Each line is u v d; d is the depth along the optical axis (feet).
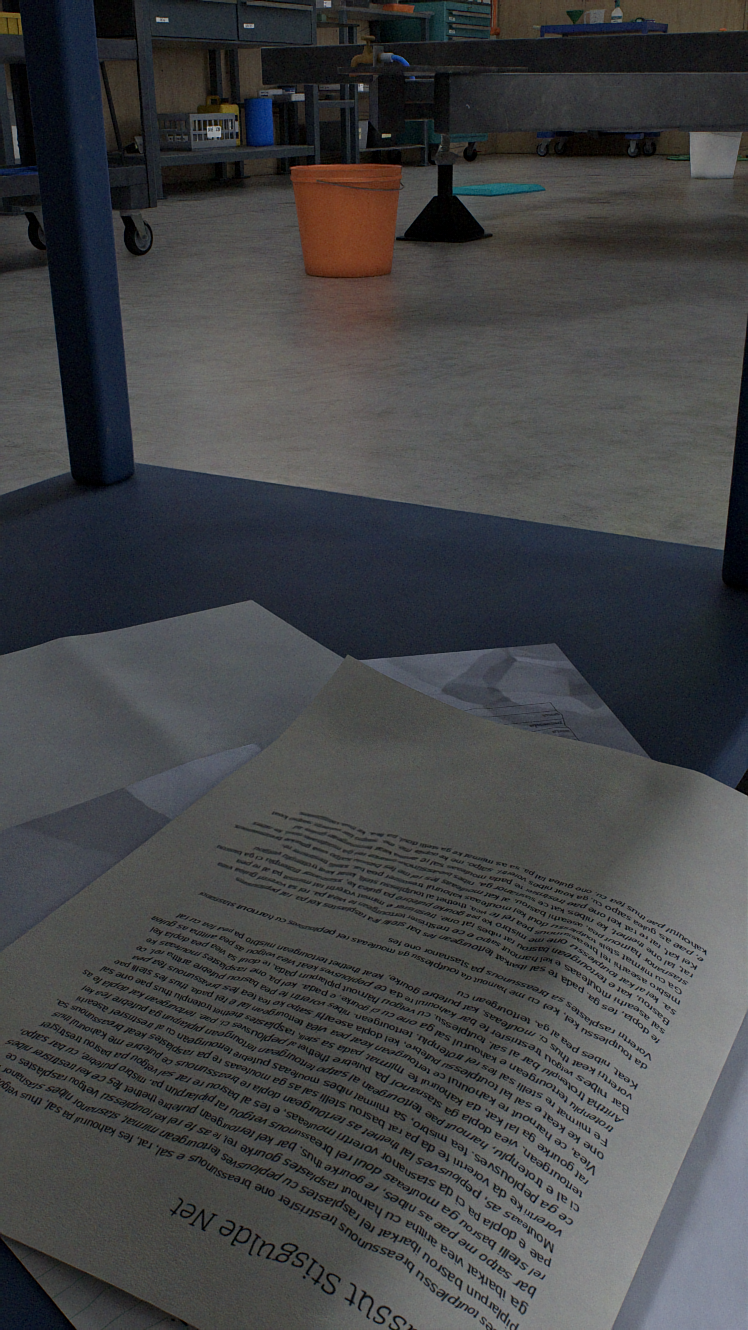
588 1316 0.977
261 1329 0.906
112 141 21.485
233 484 2.932
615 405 6.100
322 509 2.745
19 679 1.947
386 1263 0.961
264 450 5.393
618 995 1.259
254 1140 1.059
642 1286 1.091
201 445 5.484
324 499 2.813
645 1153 1.113
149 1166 1.041
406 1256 0.970
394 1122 1.080
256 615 2.178
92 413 2.856
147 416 6.003
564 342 7.684
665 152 31.813
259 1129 1.070
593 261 11.450
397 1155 1.050
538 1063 1.161
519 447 5.389
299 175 10.364
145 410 6.120
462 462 5.178
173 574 2.378
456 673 1.949
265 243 13.235
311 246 10.580
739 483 2.196
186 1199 1.007
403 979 1.249
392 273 10.829
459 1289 0.961
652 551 2.466
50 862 1.469
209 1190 1.014
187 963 1.286
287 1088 1.112
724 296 9.363
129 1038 1.186
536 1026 1.198
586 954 1.291
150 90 18.728
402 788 1.609
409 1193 1.018
